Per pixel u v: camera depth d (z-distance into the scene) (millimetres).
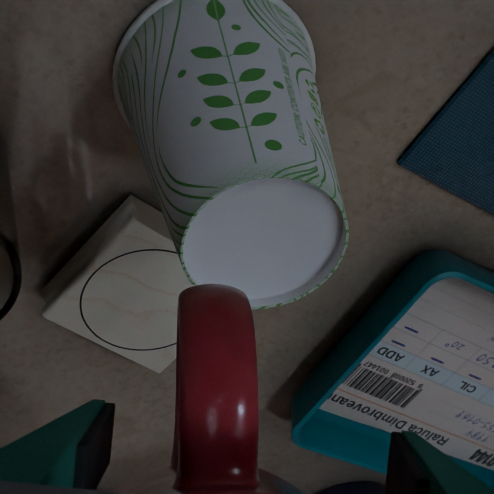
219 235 317
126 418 515
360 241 467
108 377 495
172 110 337
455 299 493
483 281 461
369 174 444
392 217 462
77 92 396
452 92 425
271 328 492
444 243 477
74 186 423
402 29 402
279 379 516
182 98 336
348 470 571
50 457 148
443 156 441
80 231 437
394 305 468
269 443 545
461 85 423
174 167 323
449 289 489
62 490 89
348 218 458
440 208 463
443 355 517
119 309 440
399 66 413
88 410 184
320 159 319
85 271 424
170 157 327
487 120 433
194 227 313
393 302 470
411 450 183
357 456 526
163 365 465
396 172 446
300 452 554
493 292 462
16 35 377
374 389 524
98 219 435
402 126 431
